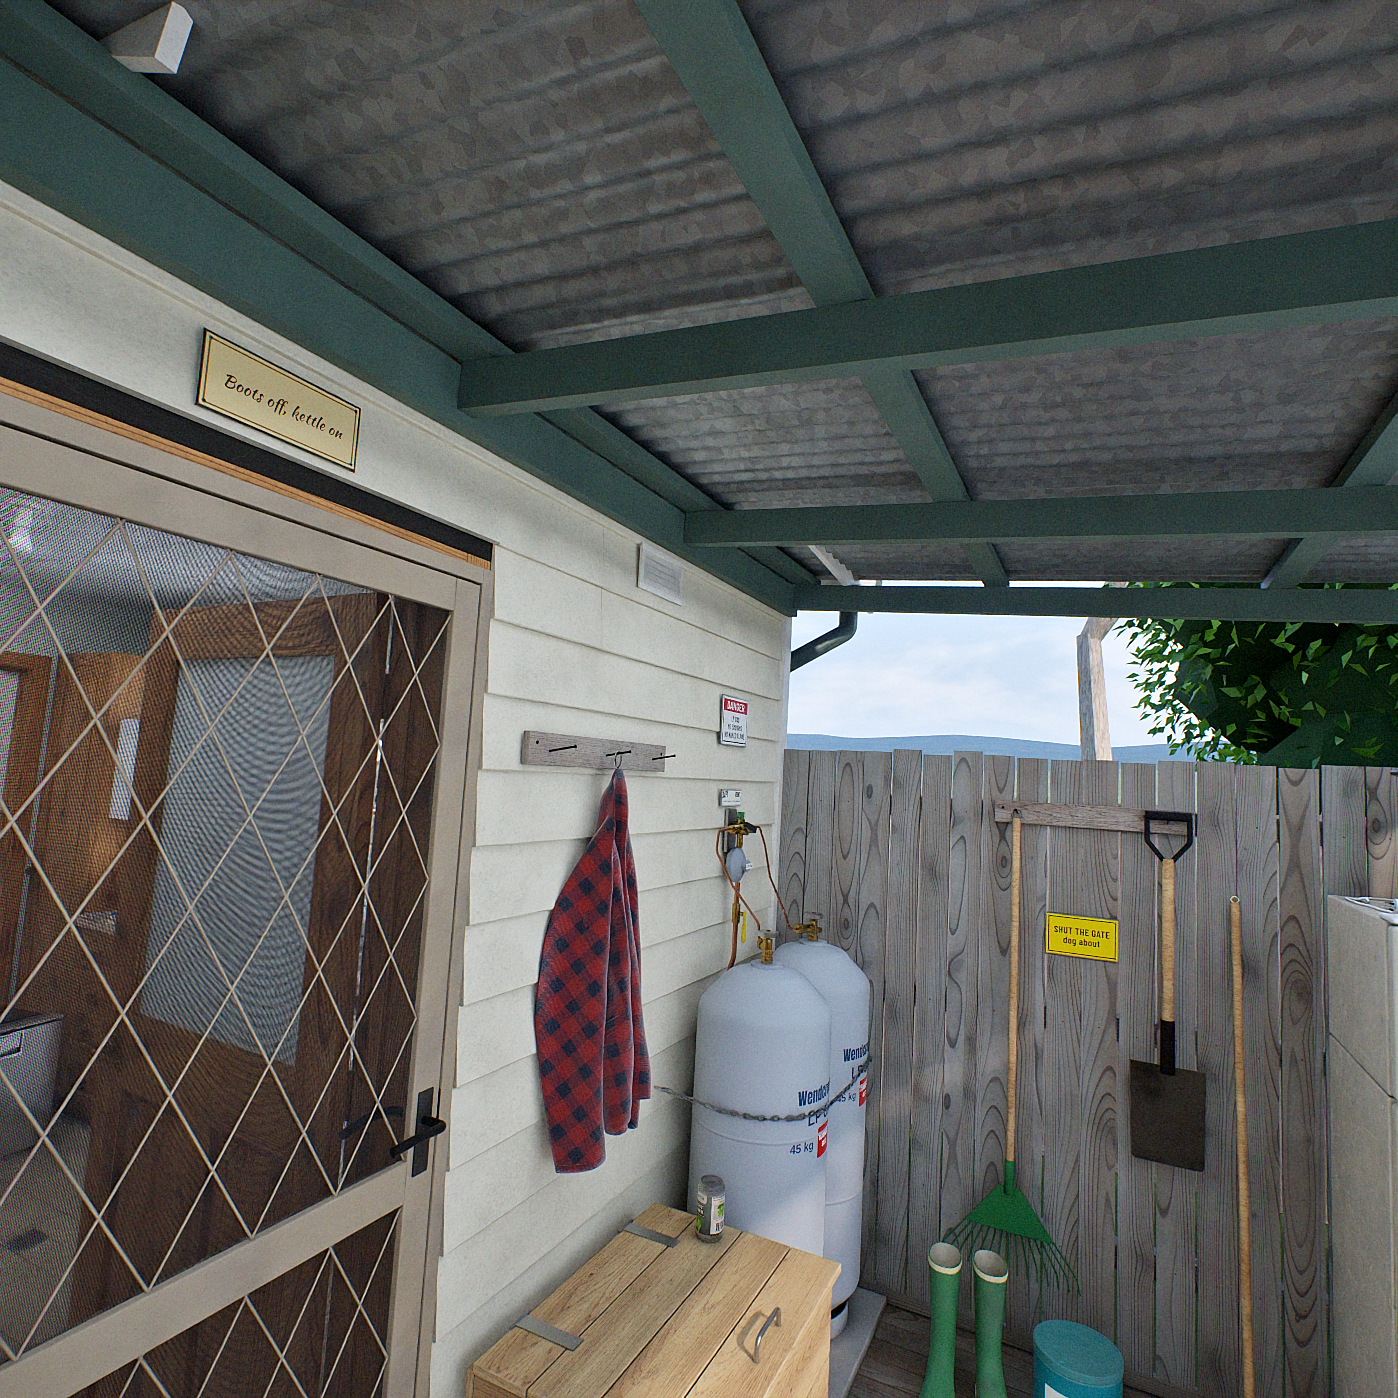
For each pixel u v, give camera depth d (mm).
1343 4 717
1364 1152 1908
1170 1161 2321
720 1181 1974
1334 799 2286
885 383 1380
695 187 1029
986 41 788
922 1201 2652
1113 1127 2438
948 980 2690
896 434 1578
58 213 948
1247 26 746
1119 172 936
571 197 1087
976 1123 2605
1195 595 2446
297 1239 1203
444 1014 1466
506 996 1681
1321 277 900
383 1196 1346
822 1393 1822
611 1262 1836
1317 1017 2252
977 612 2727
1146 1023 2428
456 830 1489
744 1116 2089
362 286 1254
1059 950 2548
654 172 1018
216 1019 1105
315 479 1278
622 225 1131
